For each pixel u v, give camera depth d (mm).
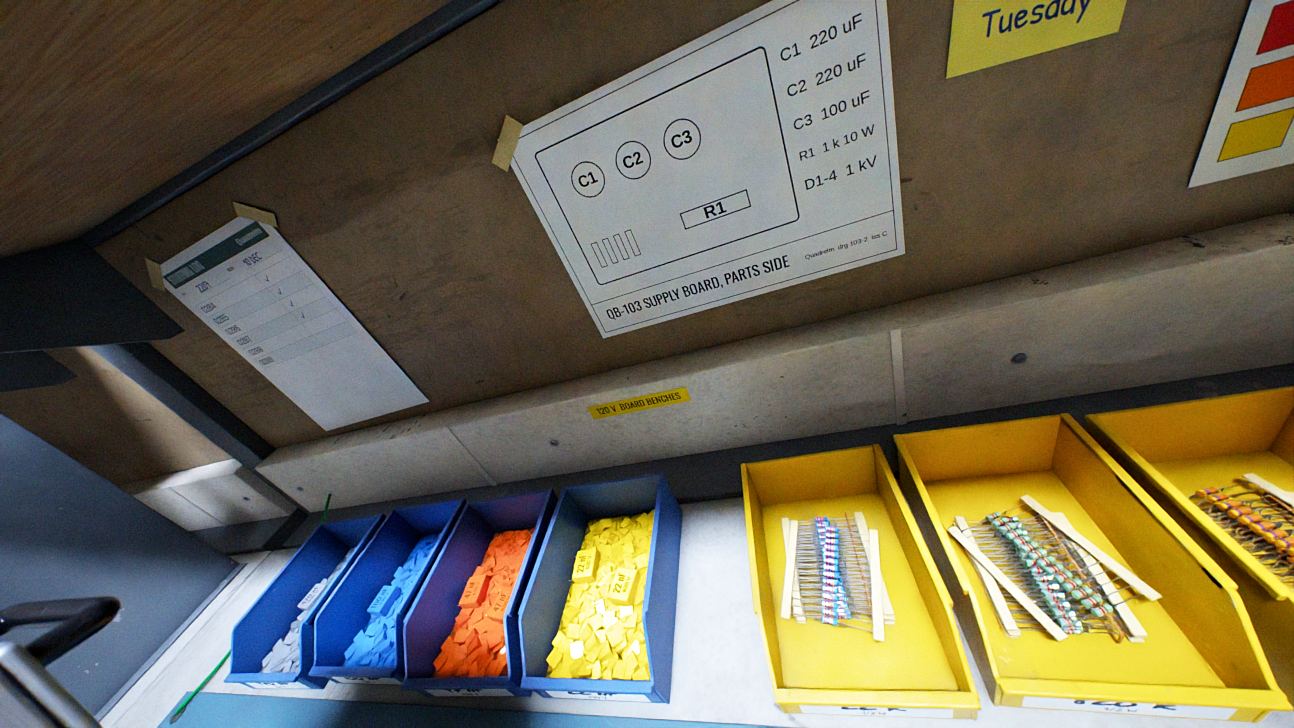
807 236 336
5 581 436
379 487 579
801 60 272
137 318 448
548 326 425
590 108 305
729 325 396
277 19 201
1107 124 270
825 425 403
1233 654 194
